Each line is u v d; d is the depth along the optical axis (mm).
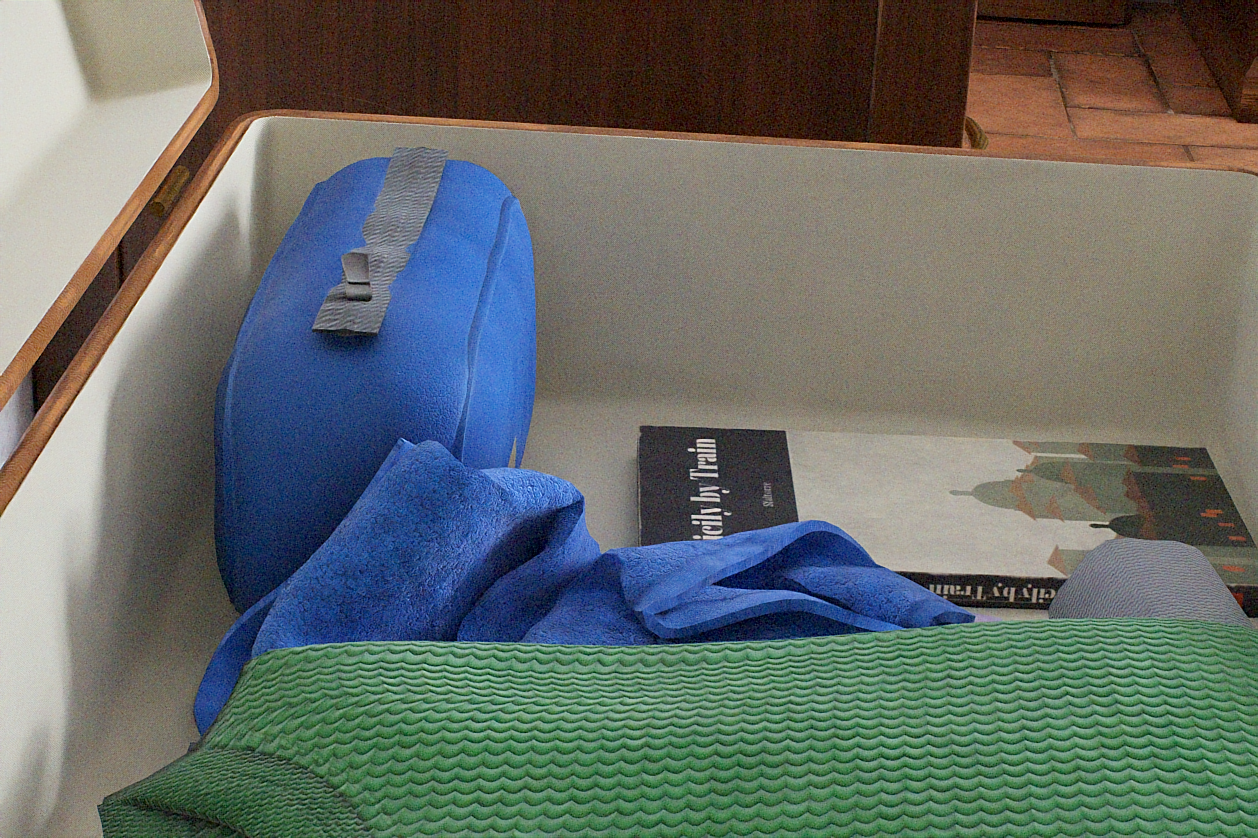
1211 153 3078
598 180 974
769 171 969
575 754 635
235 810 642
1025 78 3350
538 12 1284
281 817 632
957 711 637
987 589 862
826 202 973
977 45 3494
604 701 662
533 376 918
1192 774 600
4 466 671
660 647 696
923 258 980
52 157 901
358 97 1309
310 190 982
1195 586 773
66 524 711
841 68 1285
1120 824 584
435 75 1302
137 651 807
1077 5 3595
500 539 750
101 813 664
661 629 742
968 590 862
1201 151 3084
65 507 708
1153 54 3492
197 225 868
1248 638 673
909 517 899
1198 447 966
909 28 1267
